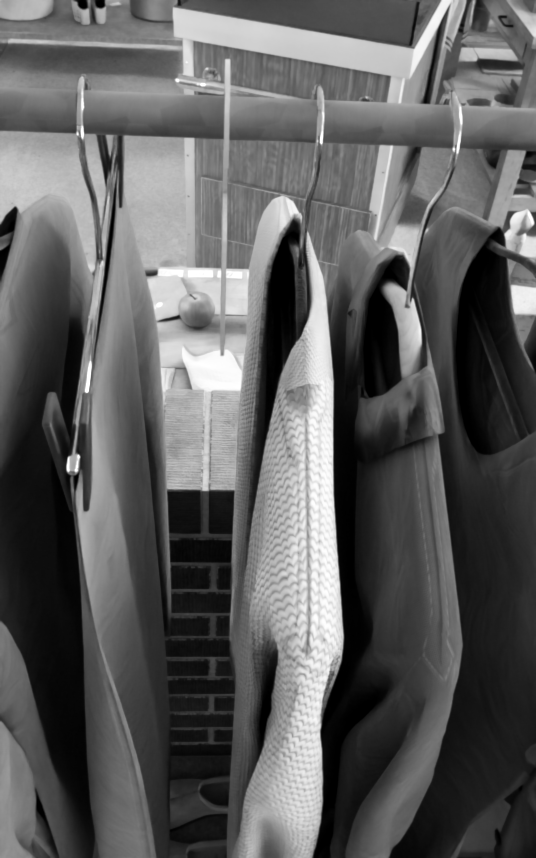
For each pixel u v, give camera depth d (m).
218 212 2.637
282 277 0.626
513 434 0.556
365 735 0.470
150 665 0.771
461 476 0.614
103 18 3.961
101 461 0.438
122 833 0.554
